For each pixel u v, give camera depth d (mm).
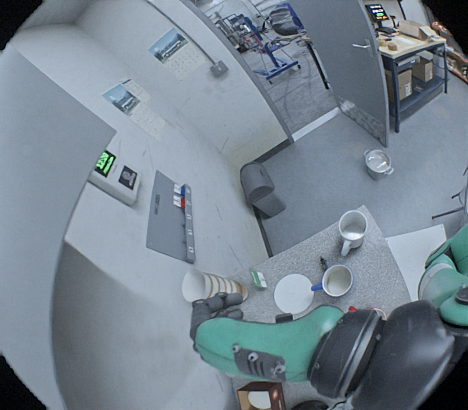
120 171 525
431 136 860
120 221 484
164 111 1183
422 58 632
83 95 498
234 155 2004
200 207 954
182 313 490
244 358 93
